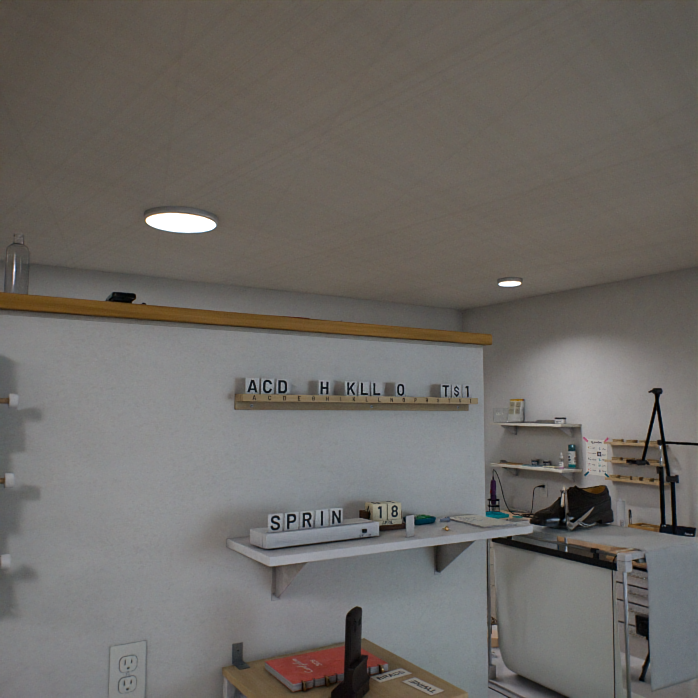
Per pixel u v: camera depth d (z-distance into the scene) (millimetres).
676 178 2624
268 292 5043
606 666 1664
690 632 1708
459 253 3881
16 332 1271
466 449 1830
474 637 1791
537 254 3898
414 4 1510
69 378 1313
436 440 1778
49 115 2087
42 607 1256
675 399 4270
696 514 4113
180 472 1413
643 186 2718
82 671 1283
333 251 3846
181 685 1379
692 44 1669
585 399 4856
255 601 1477
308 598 1545
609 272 4390
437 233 3448
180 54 1726
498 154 2387
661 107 2014
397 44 1675
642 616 2045
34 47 1696
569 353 5001
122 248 3796
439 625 1734
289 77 1843
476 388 1867
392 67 1787
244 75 1833
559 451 5029
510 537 1951
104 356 1351
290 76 1837
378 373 1698
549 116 2079
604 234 3453
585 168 2520
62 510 1288
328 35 1636
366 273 4455
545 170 2543
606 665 1664
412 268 4293
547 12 1538
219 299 4834
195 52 1716
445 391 1765
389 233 3452
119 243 3682
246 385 1472
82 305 1319
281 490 1531
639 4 1506
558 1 1497
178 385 1426
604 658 1669
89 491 1316
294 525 1381
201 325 1464
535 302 5312
